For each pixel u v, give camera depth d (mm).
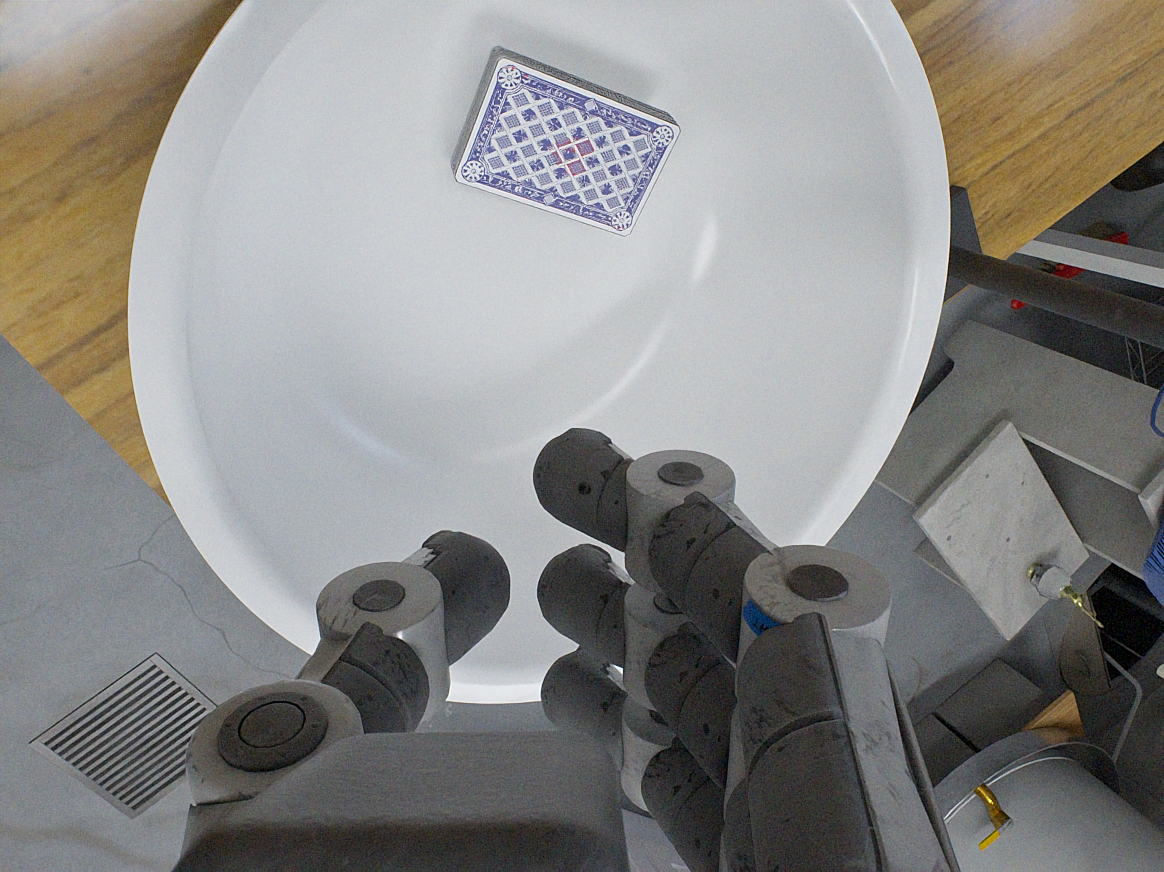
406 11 385
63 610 1225
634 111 419
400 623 190
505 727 1610
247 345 405
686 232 489
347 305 437
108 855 1390
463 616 205
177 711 1345
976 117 550
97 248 390
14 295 384
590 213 445
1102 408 1413
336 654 185
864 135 395
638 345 507
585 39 427
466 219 445
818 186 436
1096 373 1455
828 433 447
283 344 424
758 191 465
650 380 511
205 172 279
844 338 447
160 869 1436
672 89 447
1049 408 1470
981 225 583
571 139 420
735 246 486
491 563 216
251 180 384
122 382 414
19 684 1238
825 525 438
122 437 423
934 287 410
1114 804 1815
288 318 424
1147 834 1743
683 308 503
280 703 165
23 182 371
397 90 409
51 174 374
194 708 1354
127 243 394
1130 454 1341
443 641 201
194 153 274
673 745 205
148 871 1428
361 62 392
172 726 1348
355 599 196
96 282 395
